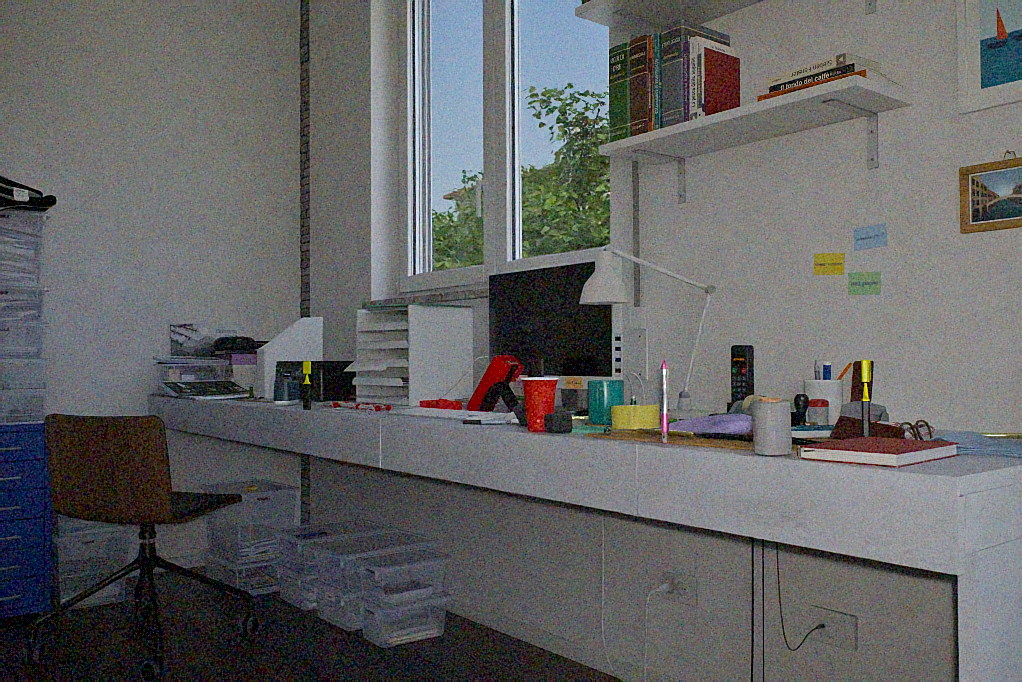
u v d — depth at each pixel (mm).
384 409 2549
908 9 1858
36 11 3534
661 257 2397
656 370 2408
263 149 4116
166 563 2807
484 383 2375
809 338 2038
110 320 3686
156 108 3818
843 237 1972
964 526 1107
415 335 2754
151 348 3786
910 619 1845
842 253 1973
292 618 3097
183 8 3898
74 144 3612
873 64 1822
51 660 2678
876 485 1180
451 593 3174
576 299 2370
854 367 1911
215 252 3967
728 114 1953
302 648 2775
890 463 1197
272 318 4128
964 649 1132
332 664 2628
